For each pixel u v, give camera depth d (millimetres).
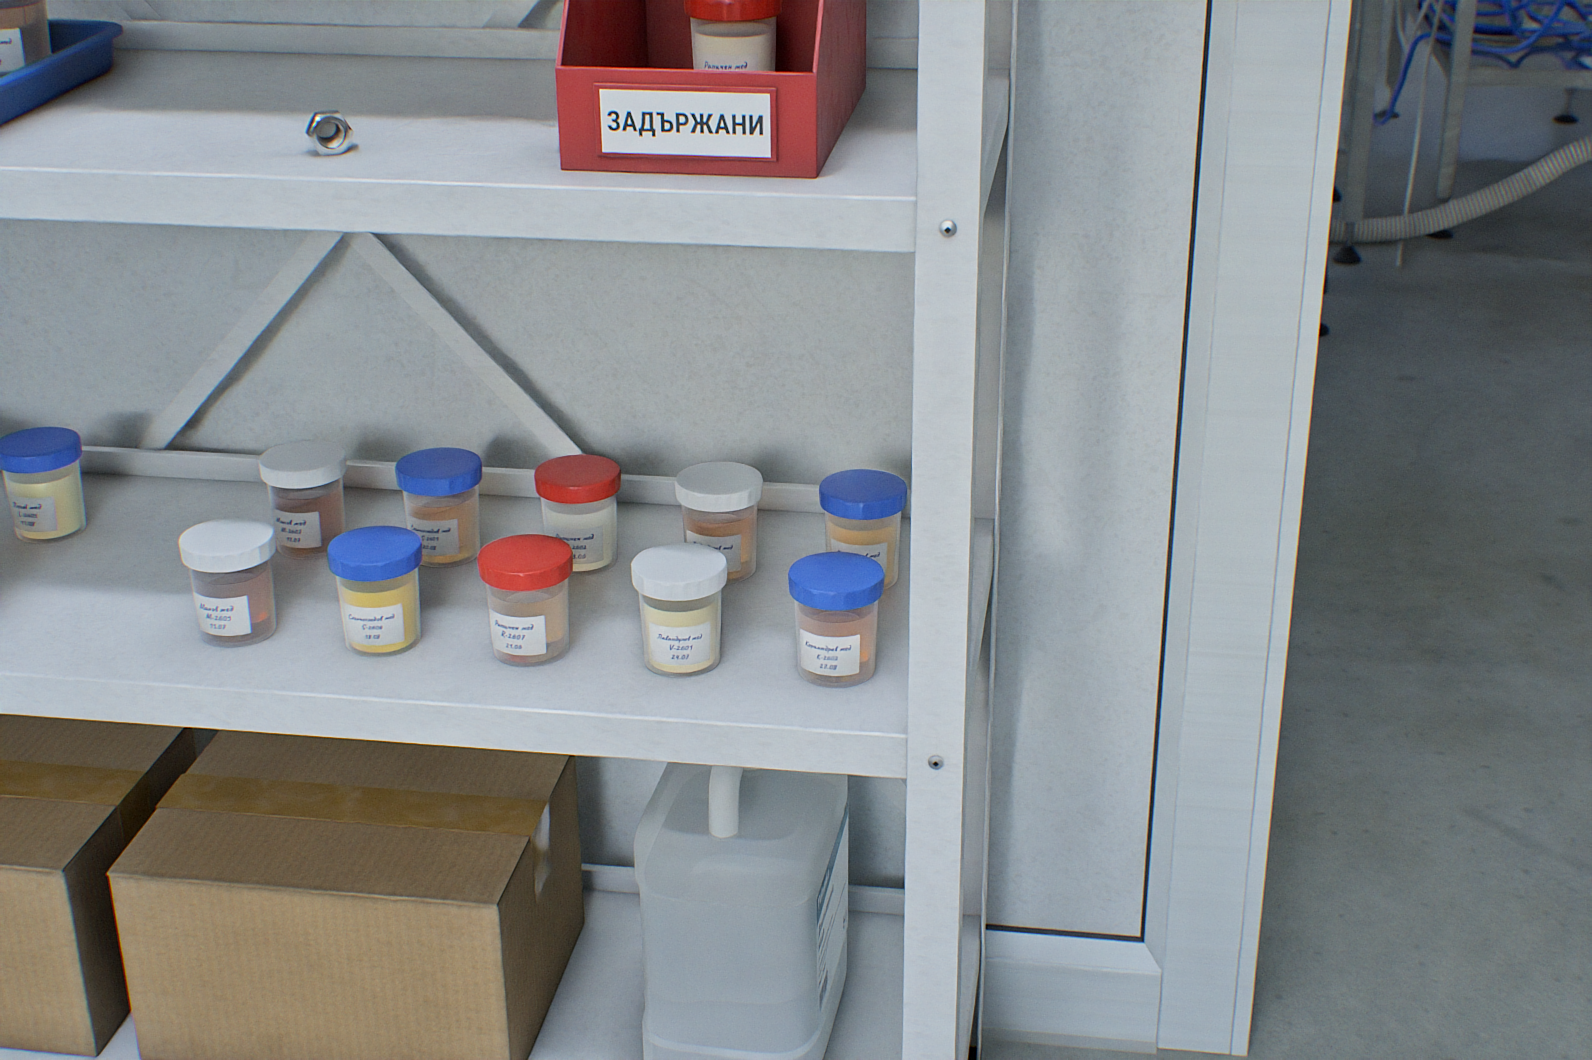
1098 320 1580
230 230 1656
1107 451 1621
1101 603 1674
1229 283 1529
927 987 1381
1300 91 1466
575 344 1651
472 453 1540
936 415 1216
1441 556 2704
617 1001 1652
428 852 1539
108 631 1445
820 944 1520
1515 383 3268
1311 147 1481
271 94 1409
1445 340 3451
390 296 1658
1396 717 2329
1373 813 2151
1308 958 1929
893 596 1484
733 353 1635
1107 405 1606
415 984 1520
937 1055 1402
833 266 1594
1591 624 2529
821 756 1324
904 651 1409
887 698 1351
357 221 1223
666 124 1203
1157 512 1636
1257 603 1629
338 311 1670
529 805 1594
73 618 1463
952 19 1122
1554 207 4151
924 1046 1400
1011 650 1704
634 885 1783
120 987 1623
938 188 1161
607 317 1638
